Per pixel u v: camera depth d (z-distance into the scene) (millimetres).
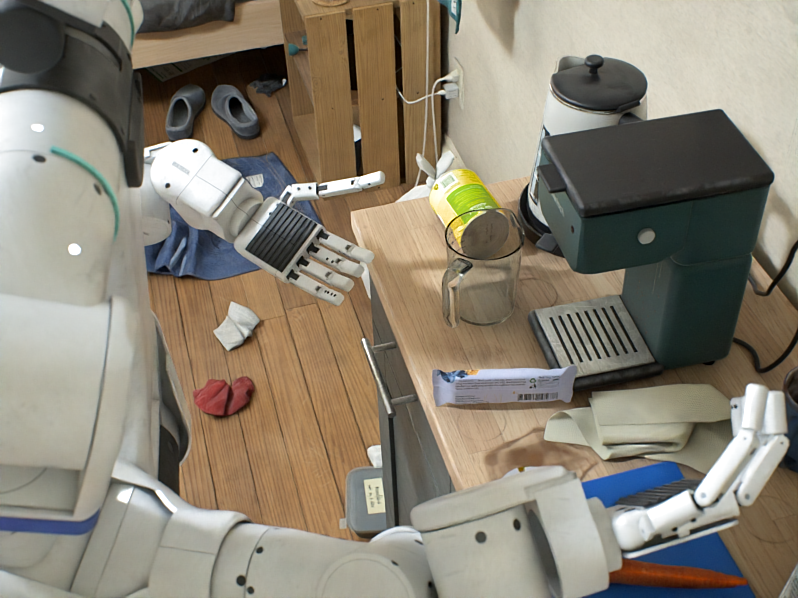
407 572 744
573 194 1074
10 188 627
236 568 788
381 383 1414
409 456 1609
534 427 1214
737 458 687
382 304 1408
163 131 3275
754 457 757
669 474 1155
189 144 1300
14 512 660
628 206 1067
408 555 767
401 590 739
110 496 854
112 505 849
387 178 3004
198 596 787
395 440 1713
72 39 743
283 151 3177
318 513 2231
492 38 2429
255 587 780
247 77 3484
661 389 1228
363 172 2974
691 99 1584
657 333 1229
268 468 2321
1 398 583
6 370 584
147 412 902
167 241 2785
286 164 3129
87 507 659
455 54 2749
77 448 608
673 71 1621
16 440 596
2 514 663
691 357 1247
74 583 820
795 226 1386
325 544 790
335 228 2907
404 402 1395
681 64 1592
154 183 1290
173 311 2691
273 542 795
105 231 656
